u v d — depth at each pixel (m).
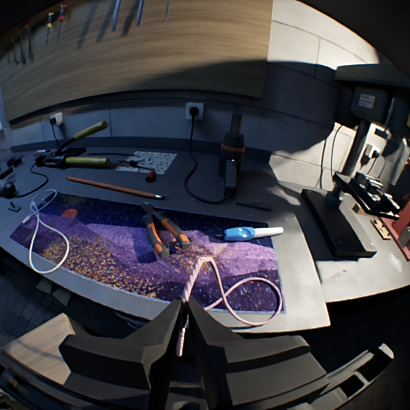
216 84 0.545
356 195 0.362
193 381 0.623
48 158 0.564
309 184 0.777
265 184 0.569
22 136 0.773
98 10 0.323
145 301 0.239
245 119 0.647
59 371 0.118
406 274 0.313
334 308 0.745
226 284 0.275
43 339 0.148
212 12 0.356
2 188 0.365
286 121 0.618
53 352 0.138
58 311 0.797
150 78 0.549
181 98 0.627
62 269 0.253
